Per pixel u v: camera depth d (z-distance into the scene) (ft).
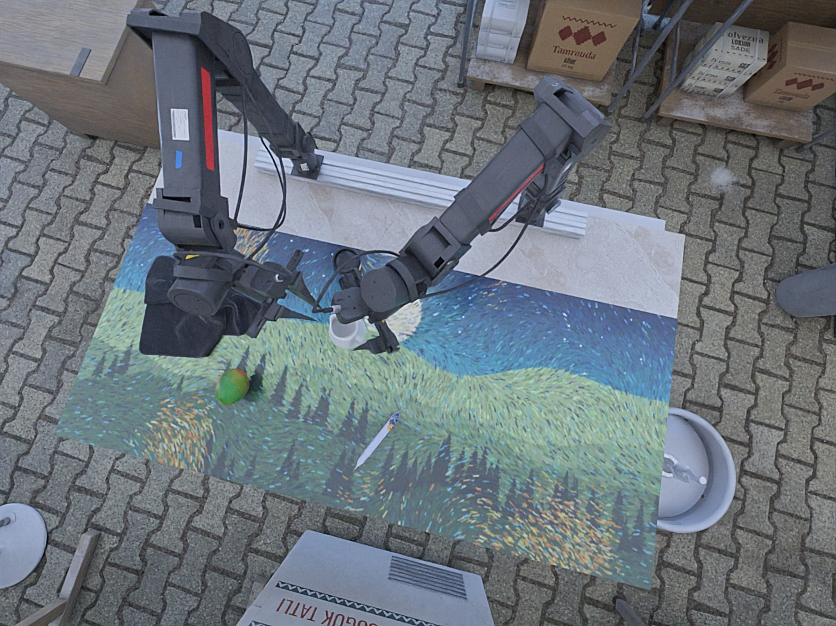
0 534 4.511
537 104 1.367
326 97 5.791
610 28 4.646
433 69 5.863
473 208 1.426
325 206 2.816
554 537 2.349
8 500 4.693
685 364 4.912
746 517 4.543
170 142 1.351
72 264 5.299
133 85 4.446
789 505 4.563
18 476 4.747
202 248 1.534
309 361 2.586
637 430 2.468
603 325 2.608
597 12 4.494
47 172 5.590
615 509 2.376
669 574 4.434
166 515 4.639
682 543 4.497
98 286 5.233
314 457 2.462
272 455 2.468
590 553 2.329
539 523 2.366
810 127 5.257
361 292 1.563
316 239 2.765
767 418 4.765
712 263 5.190
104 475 4.736
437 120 5.676
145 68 4.550
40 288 5.235
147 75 4.598
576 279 2.678
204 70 1.373
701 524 3.418
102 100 4.458
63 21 4.196
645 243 2.725
